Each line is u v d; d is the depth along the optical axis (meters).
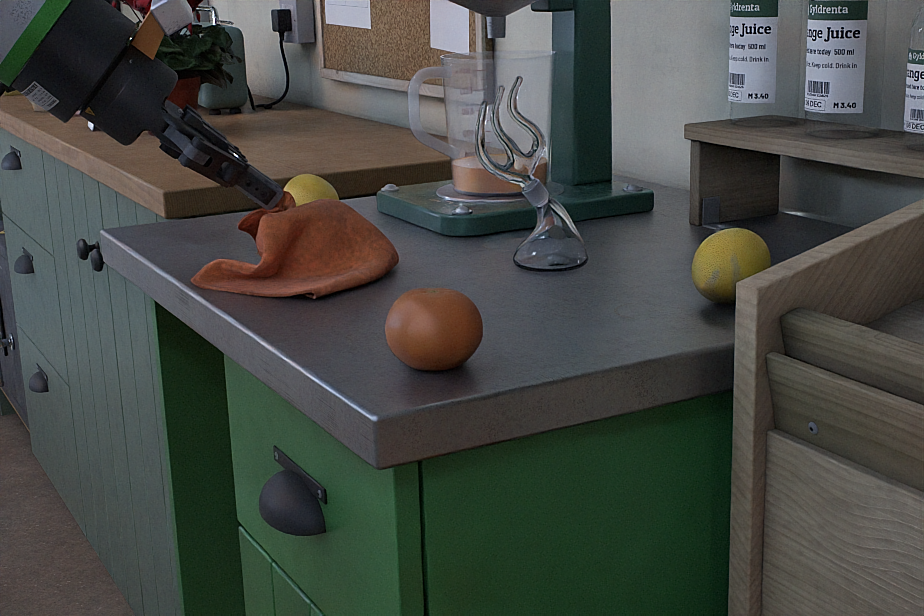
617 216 1.348
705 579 0.970
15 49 1.002
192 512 1.448
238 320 1.001
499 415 0.824
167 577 1.972
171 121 1.053
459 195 1.355
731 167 1.289
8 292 3.064
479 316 0.863
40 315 2.618
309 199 1.272
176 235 1.322
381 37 2.108
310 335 0.955
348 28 2.217
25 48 1.002
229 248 1.254
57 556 2.682
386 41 2.093
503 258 1.178
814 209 1.315
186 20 1.026
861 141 1.123
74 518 2.630
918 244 0.911
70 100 1.028
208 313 1.057
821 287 0.876
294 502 0.951
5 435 3.388
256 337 0.959
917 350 0.772
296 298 1.061
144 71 1.048
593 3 1.362
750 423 0.875
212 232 1.331
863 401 0.791
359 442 0.808
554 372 0.853
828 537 0.841
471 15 1.838
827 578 0.848
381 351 0.911
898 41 1.186
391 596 0.854
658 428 0.916
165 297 1.169
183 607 1.470
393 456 0.793
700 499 0.950
